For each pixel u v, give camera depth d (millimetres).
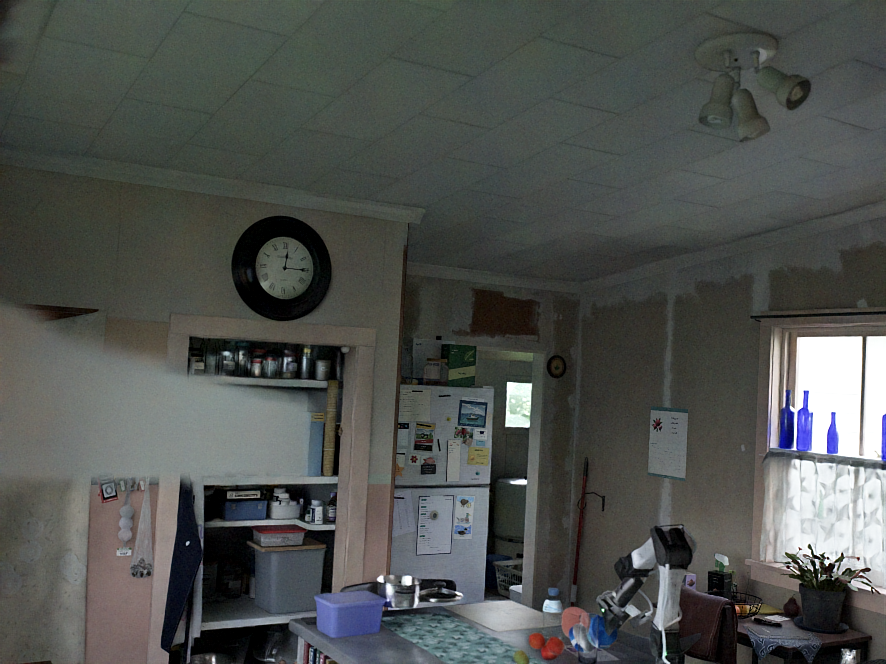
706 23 2602
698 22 2595
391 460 4377
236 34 2649
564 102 3153
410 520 4798
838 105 3194
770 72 2646
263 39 2681
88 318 3708
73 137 3452
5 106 3157
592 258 5473
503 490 8559
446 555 4903
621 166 3820
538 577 6046
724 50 2699
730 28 2632
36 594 3611
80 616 3656
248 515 4377
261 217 4074
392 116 3268
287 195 4097
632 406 5744
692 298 5382
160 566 3823
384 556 4353
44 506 3610
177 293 3889
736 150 3638
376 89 3036
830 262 4618
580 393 6171
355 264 4295
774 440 4868
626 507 5729
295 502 4515
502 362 9101
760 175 3949
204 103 3142
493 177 3953
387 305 4375
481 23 2593
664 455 5484
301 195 4118
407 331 5588
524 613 3637
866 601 4318
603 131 3425
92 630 3707
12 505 3574
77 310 3691
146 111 3208
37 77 2928
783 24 2610
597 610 5890
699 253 5295
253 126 3354
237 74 2915
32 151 3565
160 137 3458
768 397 4861
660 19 2577
